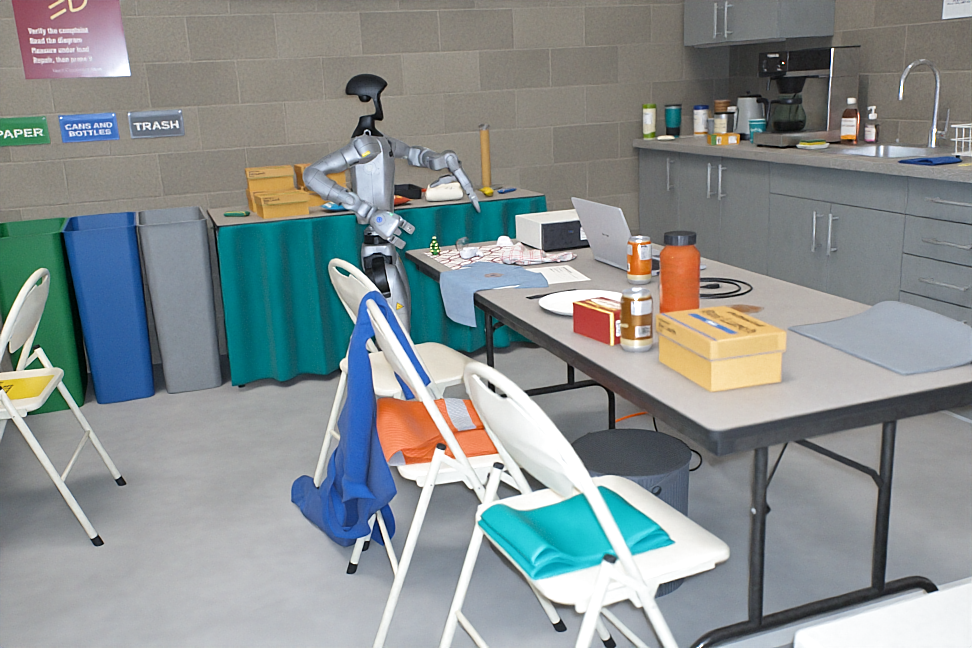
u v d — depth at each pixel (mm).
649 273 2469
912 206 3391
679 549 1695
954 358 1725
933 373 1679
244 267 3974
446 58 4708
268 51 4406
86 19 4114
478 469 2092
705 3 4855
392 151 3107
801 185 3944
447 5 4648
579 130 5052
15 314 2579
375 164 3001
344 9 4481
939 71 3810
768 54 4191
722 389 1643
